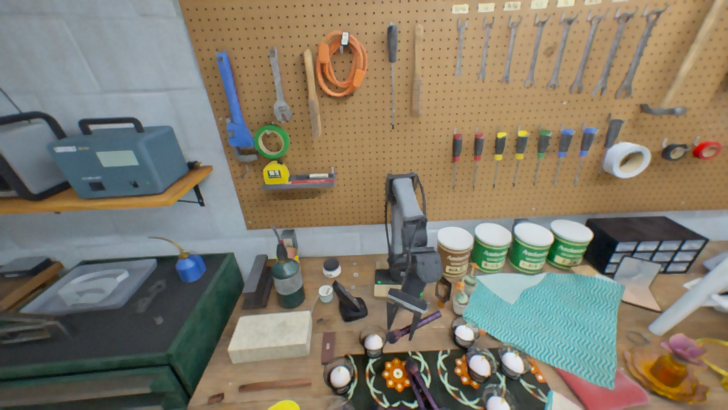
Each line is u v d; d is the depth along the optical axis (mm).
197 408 731
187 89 905
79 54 853
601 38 840
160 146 817
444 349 835
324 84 884
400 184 844
